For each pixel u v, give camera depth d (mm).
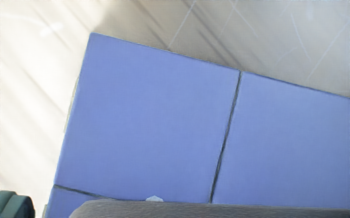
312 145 149
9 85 206
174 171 146
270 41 214
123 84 144
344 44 216
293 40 214
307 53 215
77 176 144
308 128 148
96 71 144
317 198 149
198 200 146
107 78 144
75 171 143
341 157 149
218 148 146
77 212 69
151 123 145
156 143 145
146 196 145
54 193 143
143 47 145
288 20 214
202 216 68
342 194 149
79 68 208
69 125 143
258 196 147
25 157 207
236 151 147
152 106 145
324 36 215
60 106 207
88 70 144
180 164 146
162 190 145
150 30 210
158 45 210
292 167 148
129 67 144
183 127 146
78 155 143
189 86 146
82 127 144
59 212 143
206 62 146
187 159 146
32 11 206
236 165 147
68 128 143
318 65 215
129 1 209
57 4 207
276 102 148
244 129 147
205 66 146
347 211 71
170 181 146
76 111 143
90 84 144
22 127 206
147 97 145
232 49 213
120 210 69
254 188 147
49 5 207
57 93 207
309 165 149
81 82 143
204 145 146
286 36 214
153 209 69
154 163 145
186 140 146
